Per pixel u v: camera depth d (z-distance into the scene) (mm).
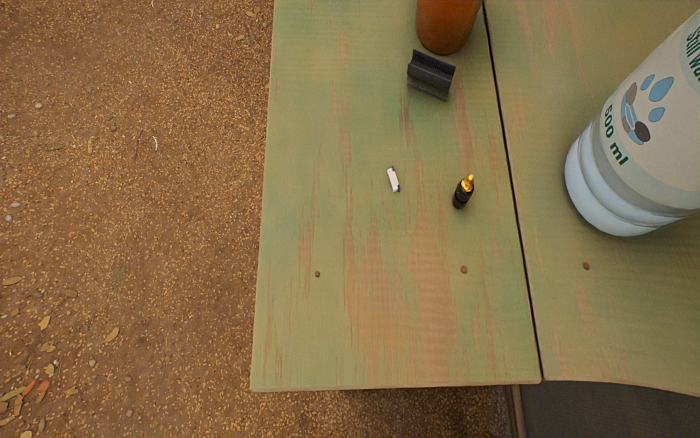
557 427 981
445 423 1330
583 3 409
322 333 305
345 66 387
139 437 1332
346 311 310
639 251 324
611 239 328
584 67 384
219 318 1452
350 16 408
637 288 315
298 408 1351
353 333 305
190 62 1834
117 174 1649
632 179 269
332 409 1348
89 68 1823
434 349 300
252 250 1535
